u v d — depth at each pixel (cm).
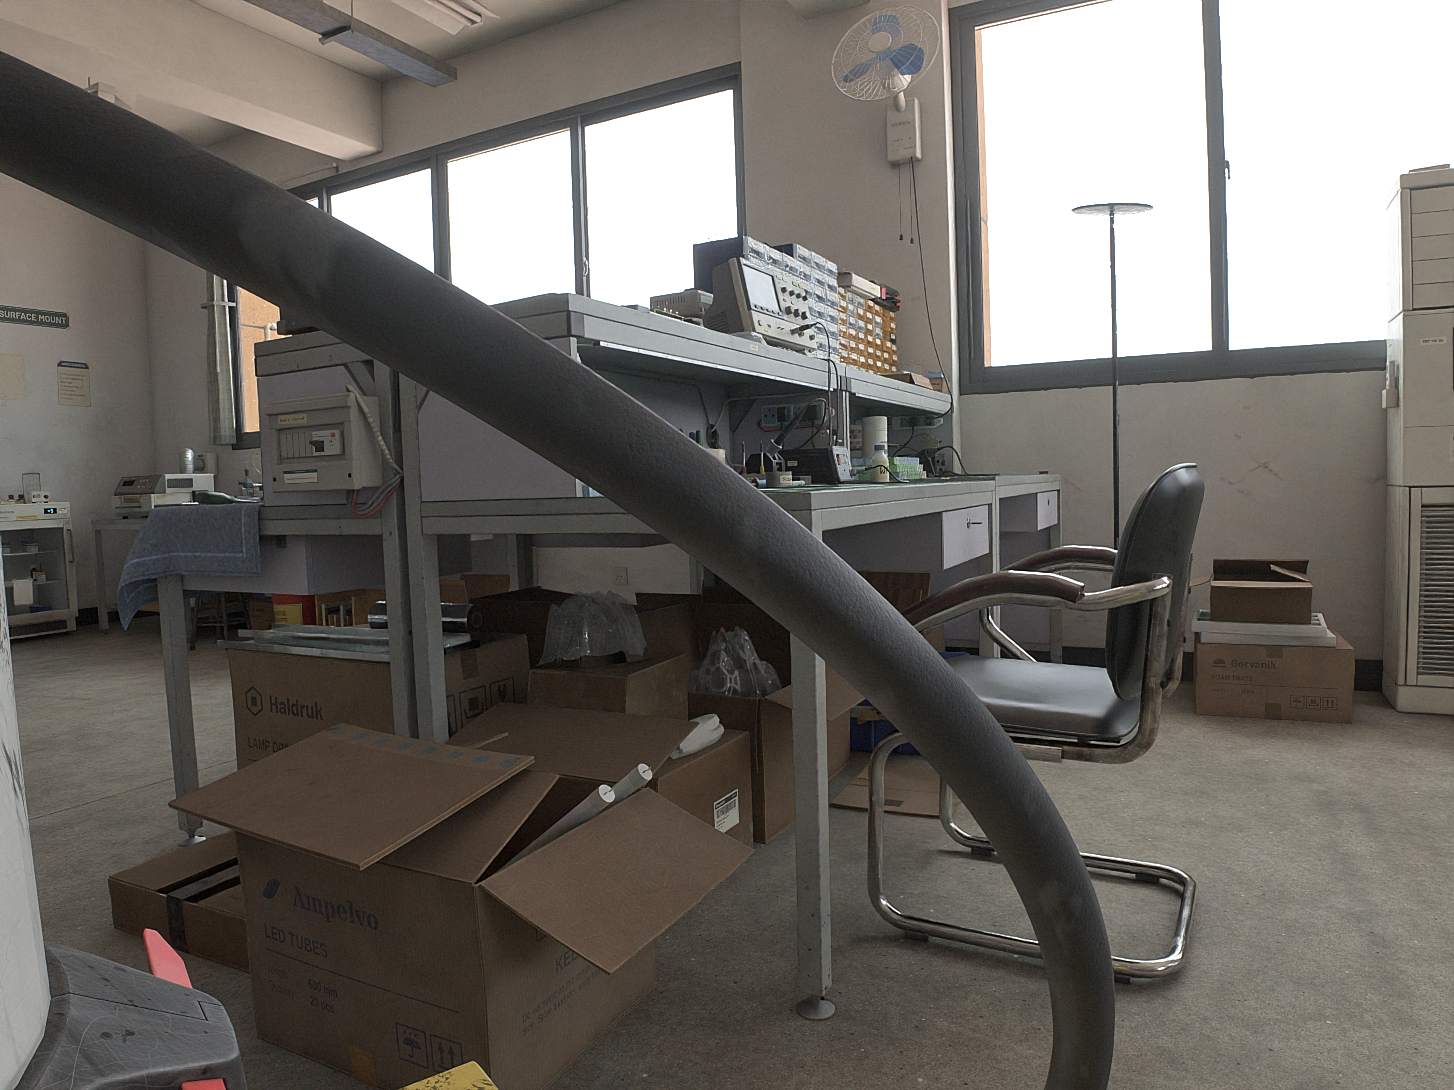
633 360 214.8
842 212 390.8
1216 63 331.0
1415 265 280.8
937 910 173.0
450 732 182.8
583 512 152.1
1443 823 199.6
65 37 370.6
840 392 262.2
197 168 5.1
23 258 574.0
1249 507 337.3
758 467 230.5
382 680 186.3
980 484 230.1
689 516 6.1
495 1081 114.6
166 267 633.4
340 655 193.3
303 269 5.3
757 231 409.7
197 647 507.0
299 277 5.3
